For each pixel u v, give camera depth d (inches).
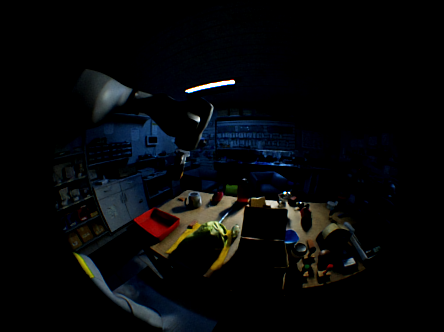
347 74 24.75
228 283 10.75
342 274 5.90
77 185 28.63
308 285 7.49
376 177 31.18
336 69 27.00
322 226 19.49
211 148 148.73
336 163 103.30
